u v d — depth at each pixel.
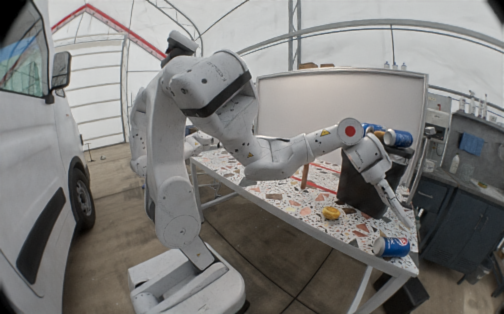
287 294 0.856
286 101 1.408
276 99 1.486
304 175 0.744
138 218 1.473
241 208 1.879
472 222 0.407
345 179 0.619
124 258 0.932
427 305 0.432
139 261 0.957
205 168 1.088
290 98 1.367
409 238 0.375
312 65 1.554
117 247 1.014
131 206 1.661
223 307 0.502
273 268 1.081
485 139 0.441
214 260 0.674
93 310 0.402
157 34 4.419
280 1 1.939
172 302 0.461
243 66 0.261
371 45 1.330
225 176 0.897
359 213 0.561
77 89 3.449
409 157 0.361
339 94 1.033
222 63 0.238
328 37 1.697
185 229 0.443
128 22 3.619
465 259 0.399
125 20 3.470
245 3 2.378
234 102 0.316
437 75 0.851
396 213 0.326
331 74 1.027
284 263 1.127
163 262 0.681
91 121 4.411
